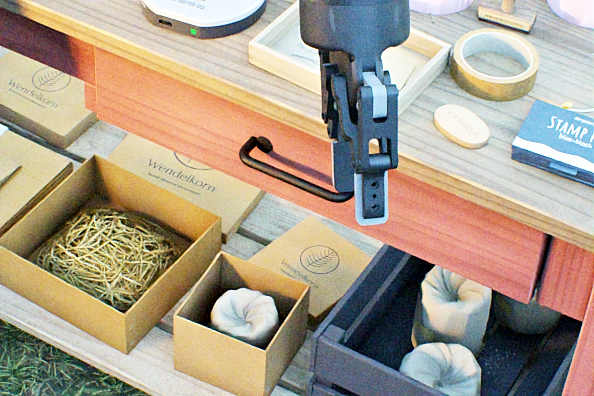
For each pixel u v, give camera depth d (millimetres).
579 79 1625
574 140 1524
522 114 1579
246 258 2271
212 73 1598
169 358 2128
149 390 2094
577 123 1543
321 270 2232
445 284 2099
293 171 1667
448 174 1511
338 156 1120
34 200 2309
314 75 1567
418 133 1549
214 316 2058
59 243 2212
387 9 1021
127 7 1670
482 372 2127
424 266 2266
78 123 2417
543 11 1707
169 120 1719
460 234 1597
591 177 1497
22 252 2221
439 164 1518
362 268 2239
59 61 1769
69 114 2430
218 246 2243
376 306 2133
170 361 2124
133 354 2129
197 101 1676
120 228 2239
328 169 1637
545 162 1512
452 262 1629
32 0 1672
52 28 1740
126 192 2298
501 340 2171
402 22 1034
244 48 1630
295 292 2105
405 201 1608
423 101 1584
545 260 1574
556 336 2181
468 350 2021
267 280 2114
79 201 2308
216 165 1725
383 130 1014
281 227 2320
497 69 1628
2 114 2456
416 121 1561
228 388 2084
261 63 1601
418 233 1628
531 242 1552
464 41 1618
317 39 1032
